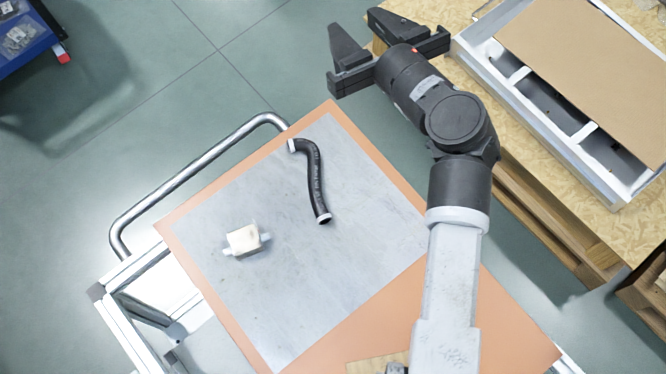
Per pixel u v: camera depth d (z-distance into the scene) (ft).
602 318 5.680
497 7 5.580
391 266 3.130
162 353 5.702
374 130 6.523
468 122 1.692
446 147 1.716
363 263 3.141
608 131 5.021
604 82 5.198
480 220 1.631
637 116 5.063
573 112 5.422
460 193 1.644
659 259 5.513
